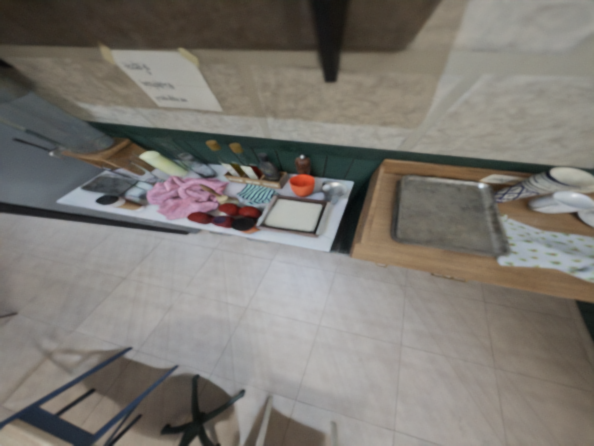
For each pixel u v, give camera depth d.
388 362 0.933
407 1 0.179
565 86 0.226
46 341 1.029
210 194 0.536
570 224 0.387
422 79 0.249
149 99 0.393
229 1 0.204
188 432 0.725
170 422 0.829
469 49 0.208
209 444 0.755
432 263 0.345
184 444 0.685
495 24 0.184
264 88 0.311
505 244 0.326
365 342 0.986
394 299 1.108
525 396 0.847
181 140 0.542
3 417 0.853
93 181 0.628
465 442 0.771
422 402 0.845
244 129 0.439
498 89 0.244
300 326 1.038
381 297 1.117
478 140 0.338
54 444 0.541
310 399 0.861
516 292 1.114
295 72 0.272
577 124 0.273
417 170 0.453
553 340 0.968
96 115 0.497
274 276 1.213
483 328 1.008
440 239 0.349
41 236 1.454
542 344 0.959
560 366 0.906
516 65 0.215
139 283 1.209
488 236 0.350
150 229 0.996
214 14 0.218
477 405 0.834
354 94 0.290
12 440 0.544
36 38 0.294
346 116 0.338
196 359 0.962
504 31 0.188
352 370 0.919
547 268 0.334
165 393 0.887
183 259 1.303
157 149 0.651
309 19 0.207
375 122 0.340
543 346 0.954
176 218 0.523
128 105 0.429
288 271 1.230
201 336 1.023
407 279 1.176
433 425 0.802
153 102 0.400
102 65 0.325
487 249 0.334
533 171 0.390
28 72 0.377
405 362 0.932
